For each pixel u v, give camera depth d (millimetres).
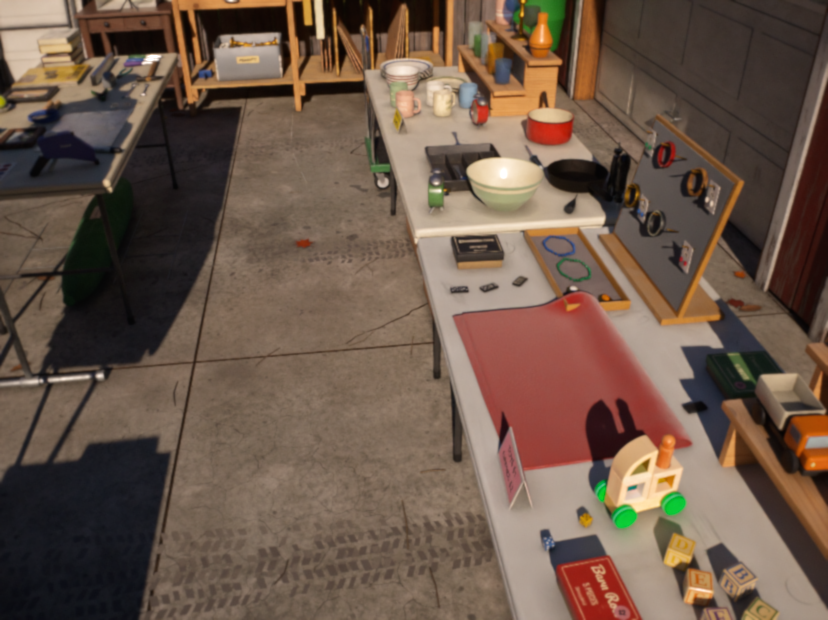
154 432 2560
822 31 2796
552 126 2785
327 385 2778
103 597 1997
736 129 3766
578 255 2095
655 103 4661
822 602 1148
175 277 3451
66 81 3553
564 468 1405
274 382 2794
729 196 1643
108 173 2629
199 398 2715
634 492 1288
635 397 1547
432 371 2849
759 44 3485
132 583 2037
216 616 1953
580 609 1097
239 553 2128
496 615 1957
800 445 1192
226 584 2038
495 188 2243
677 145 1871
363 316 3170
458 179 2539
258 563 2099
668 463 1263
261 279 3432
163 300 3282
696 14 4059
